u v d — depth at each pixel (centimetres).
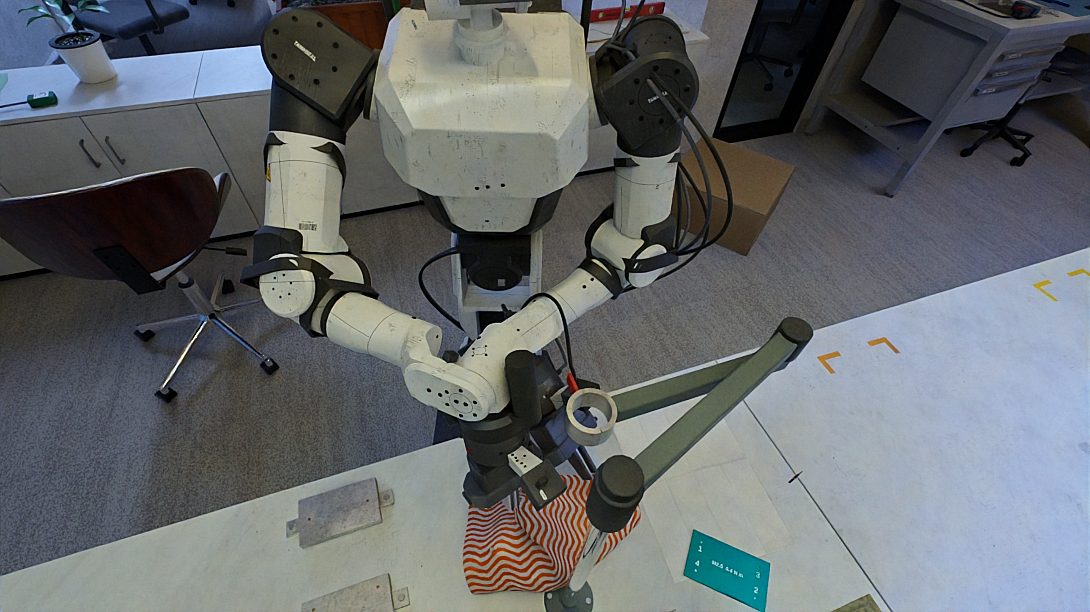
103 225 124.9
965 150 305.9
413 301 215.3
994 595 72.5
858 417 91.5
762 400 93.2
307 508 76.1
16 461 163.3
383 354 59.6
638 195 71.1
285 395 182.7
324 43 56.4
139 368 188.4
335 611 67.2
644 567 73.5
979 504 81.4
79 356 191.1
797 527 78.1
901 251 247.6
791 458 85.7
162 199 129.7
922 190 283.5
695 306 218.6
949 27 234.7
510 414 59.0
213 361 191.6
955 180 291.4
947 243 252.9
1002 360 101.3
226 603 68.8
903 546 76.7
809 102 305.3
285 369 190.2
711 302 220.5
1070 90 314.7
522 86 55.7
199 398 180.8
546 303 75.1
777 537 76.9
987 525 79.2
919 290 229.7
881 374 98.0
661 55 55.7
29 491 157.1
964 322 107.9
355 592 68.8
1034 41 221.1
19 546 146.5
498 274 91.5
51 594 68.9
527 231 77.1
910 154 260.2
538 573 68.5
